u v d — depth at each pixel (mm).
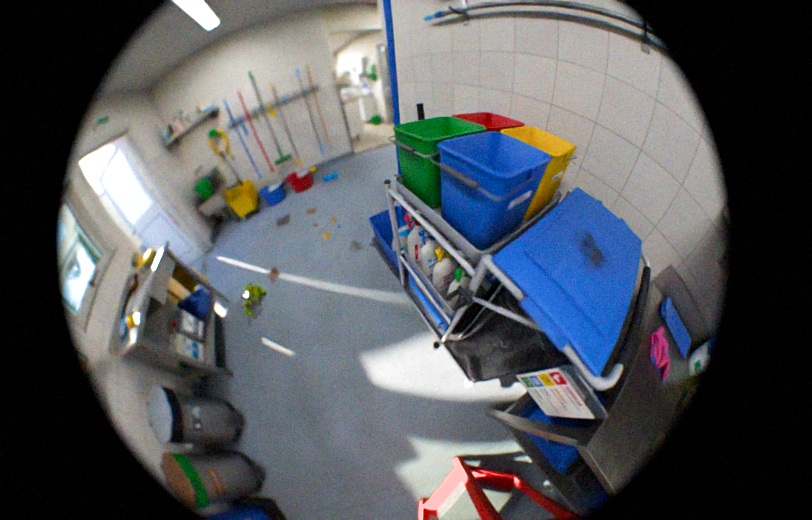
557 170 355
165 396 300
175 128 1120
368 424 773
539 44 293
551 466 274
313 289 1420
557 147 401
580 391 152
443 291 766
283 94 1833
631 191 289
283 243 1819
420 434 711
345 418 800
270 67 1470
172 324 694
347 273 1489
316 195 2343
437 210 530
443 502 321
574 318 198
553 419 454
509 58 430
